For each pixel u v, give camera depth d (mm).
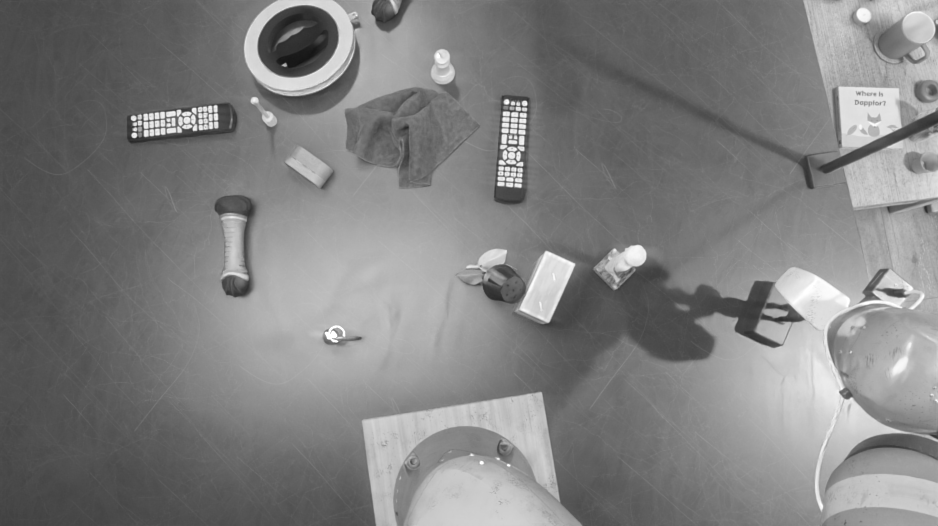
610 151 1188
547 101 1199
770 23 1216
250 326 1152
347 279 1161
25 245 1171
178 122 1178
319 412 1134
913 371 635
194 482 1120
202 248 1169
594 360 1143
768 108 1197
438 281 1160
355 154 1152
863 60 1605
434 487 734
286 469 1122
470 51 1211
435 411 1124
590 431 1128
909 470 565
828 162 1172
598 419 1131
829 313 856
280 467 1123
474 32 1216
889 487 562
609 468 1121
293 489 1118
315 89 1163
